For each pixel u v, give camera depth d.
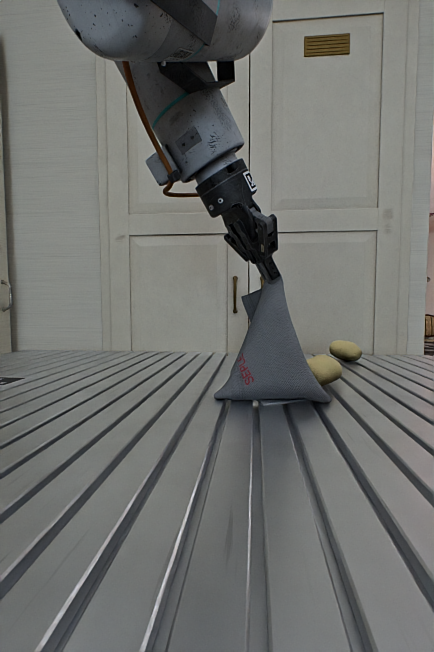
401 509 0.208
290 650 0.123
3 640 0.126
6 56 1.165
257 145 1.012
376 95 0.977
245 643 0.125
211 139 0.370
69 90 1.153
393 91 0.968
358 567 0.162
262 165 1.015
